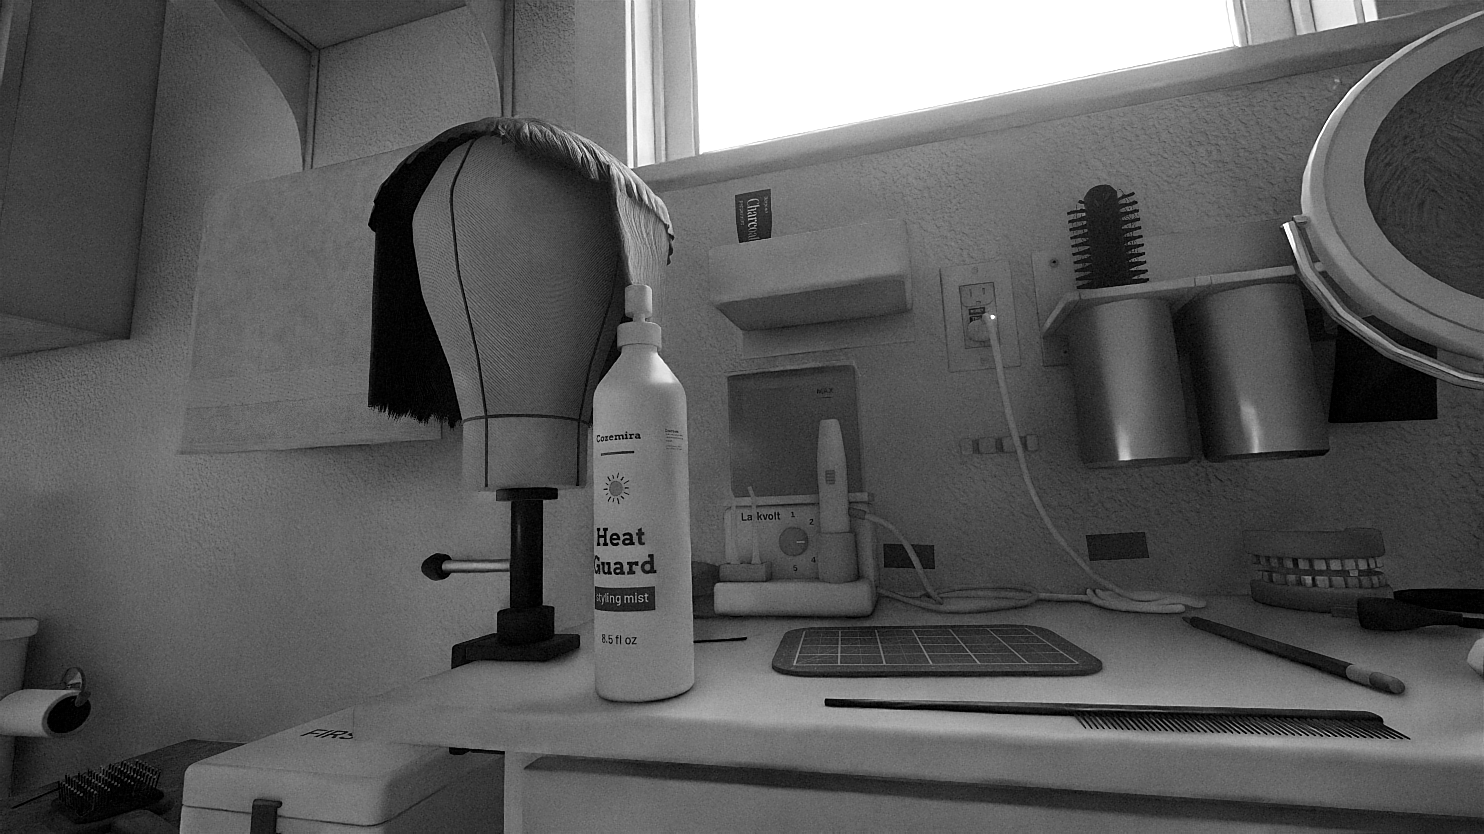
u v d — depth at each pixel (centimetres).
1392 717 25.2
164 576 92.6
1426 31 56.4
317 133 96.4
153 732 89.1
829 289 59.1
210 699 87.1
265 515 88.9
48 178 93.3
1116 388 52.7
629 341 35.4
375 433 74.6
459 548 79.6
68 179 95.5
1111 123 65.4
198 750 79.8
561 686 35.1
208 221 86.8
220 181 100.9
